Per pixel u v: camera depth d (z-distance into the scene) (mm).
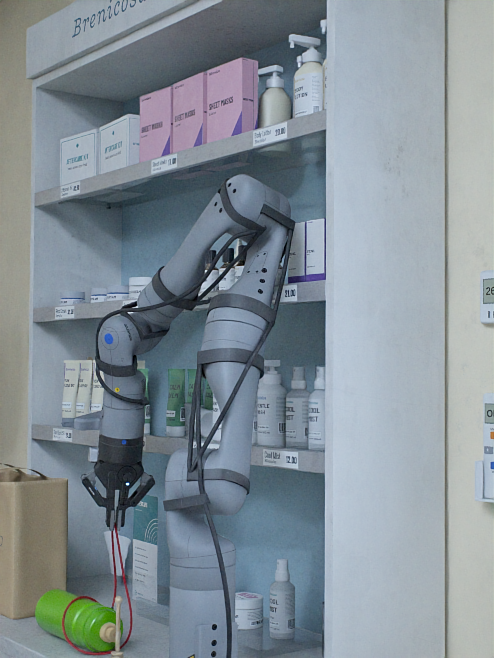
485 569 1642
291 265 1723
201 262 1682
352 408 1581
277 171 2032
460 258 1698
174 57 2138
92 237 2443
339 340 1569
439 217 1700
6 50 3091
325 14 1875
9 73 3071
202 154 1844
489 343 1647
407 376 1649
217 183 2188
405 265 1653
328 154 1582
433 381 1683
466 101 1697
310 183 1954
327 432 1567
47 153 2382
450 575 1697
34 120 2370
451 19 1727
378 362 1614
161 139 2046
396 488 1629
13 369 2997
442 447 1691
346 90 1589
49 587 2034
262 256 1640
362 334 1596
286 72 2018
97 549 2431
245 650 1782
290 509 1974
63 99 2408
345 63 1590
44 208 2374
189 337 2254
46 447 2363
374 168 1619
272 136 1689
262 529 2039
